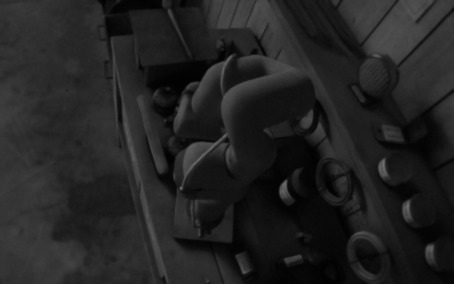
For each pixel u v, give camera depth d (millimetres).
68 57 2174
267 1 965
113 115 2058
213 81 598
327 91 804
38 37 2187
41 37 2194
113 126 2022
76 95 2053
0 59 2020
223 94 589
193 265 945
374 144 763
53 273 1531
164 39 1108
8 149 1762
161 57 1066
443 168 753
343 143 774
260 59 633
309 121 1257
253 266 958
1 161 1717
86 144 1917
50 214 1668
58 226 1651
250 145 512
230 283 946
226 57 1346
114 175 1876
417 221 644
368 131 777
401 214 686
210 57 1121
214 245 990
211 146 658
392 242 668
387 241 681
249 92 506
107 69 2212
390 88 726
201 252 970
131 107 1143
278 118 533
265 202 1105
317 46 879
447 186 748
